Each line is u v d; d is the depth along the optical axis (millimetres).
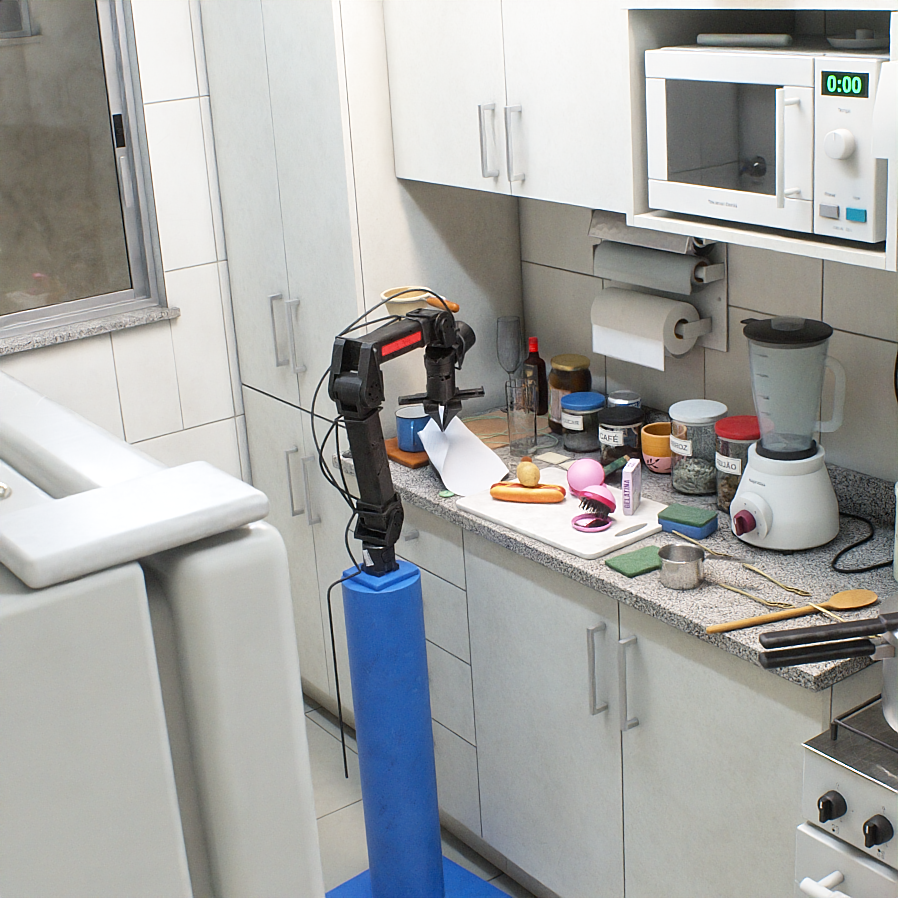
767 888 2288
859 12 2372
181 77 3361
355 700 2770
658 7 2202
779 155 2032
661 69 2242
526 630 2687
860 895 1949
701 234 2247
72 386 3379
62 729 533
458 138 2830
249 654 575
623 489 2630
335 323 3165
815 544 2458
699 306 2854
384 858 2850
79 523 545
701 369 2902
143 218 3443
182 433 3580
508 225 3258
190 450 3605
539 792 2786
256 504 561
